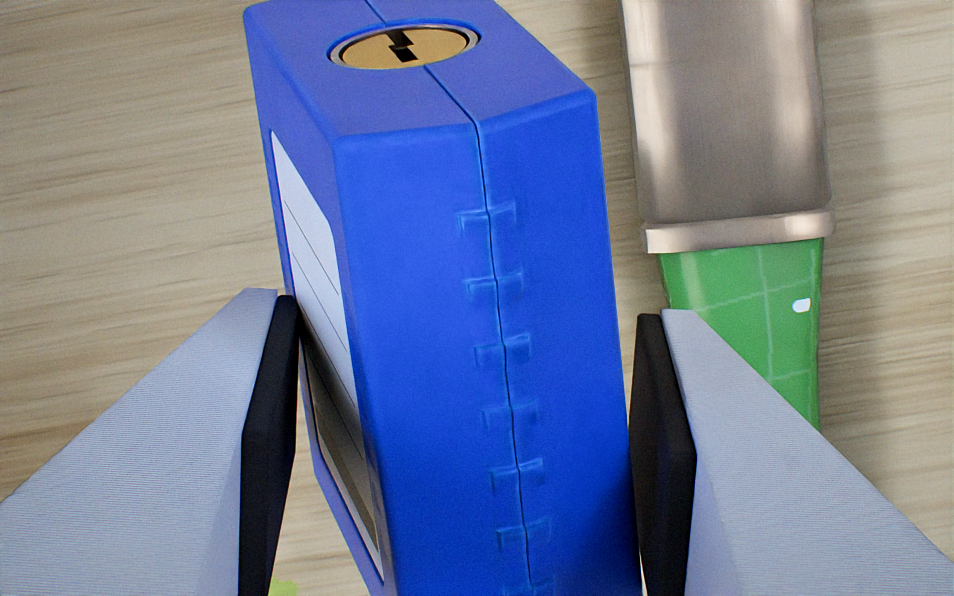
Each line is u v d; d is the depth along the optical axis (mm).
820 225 279
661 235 280
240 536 160
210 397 161
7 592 128
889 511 147
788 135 277
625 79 282
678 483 159
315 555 300
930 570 138
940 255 288
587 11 287
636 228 291
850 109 286
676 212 279
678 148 278
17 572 130
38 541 135
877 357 291
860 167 287
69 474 146
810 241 280
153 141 293
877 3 284
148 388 162
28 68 293
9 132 294
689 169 278
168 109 292
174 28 291
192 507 142
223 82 291
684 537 160
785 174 277
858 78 286
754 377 173
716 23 275
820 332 291
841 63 285
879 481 293
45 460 301
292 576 301
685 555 160
